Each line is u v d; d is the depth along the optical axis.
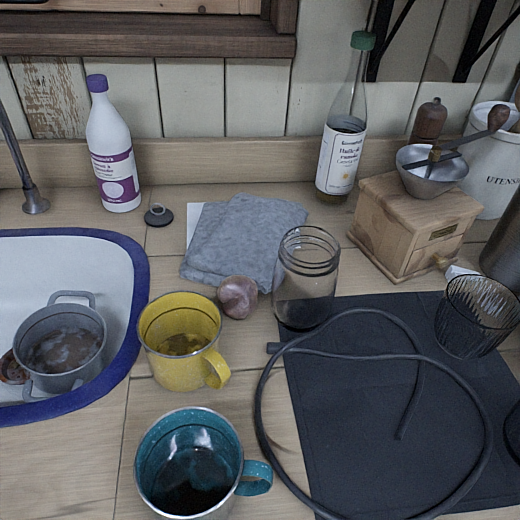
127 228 0.690
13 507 0.397
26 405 0.464
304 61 0.677
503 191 0.707
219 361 0.441
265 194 0.776
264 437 0.448
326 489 0.420
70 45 0.606
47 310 0.639
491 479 0.434
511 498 0.422
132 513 0.398
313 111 0.737
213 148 0.741
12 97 0.665
